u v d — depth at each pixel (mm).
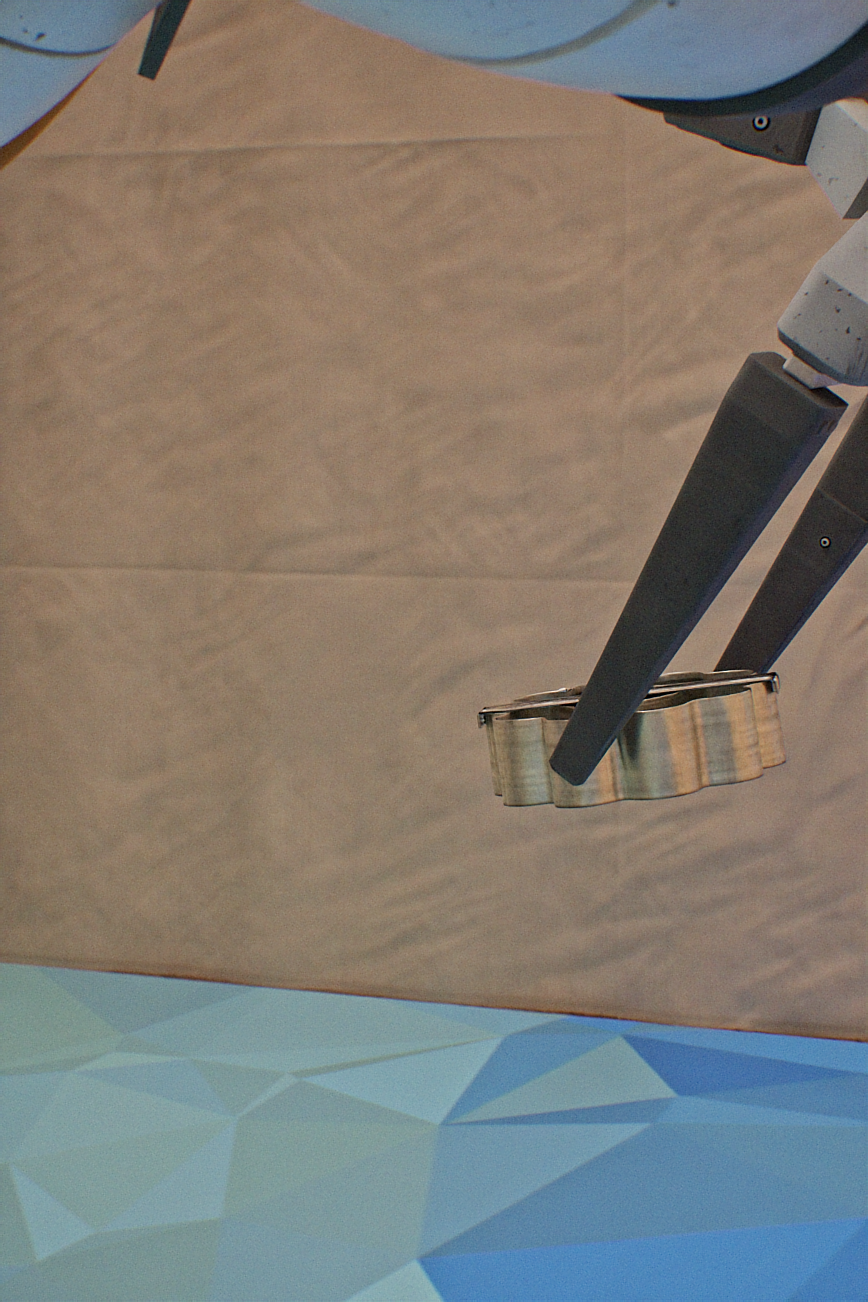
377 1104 1489
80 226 1819
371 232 1741
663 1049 1624
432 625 1740
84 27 537
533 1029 1678
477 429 1719
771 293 1639
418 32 448
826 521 812
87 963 1858
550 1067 1577
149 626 1829
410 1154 1387
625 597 1694
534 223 1697
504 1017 1712
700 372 1660
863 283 690
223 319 1789
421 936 1758
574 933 1725
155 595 1826
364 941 1779
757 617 828
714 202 1649
